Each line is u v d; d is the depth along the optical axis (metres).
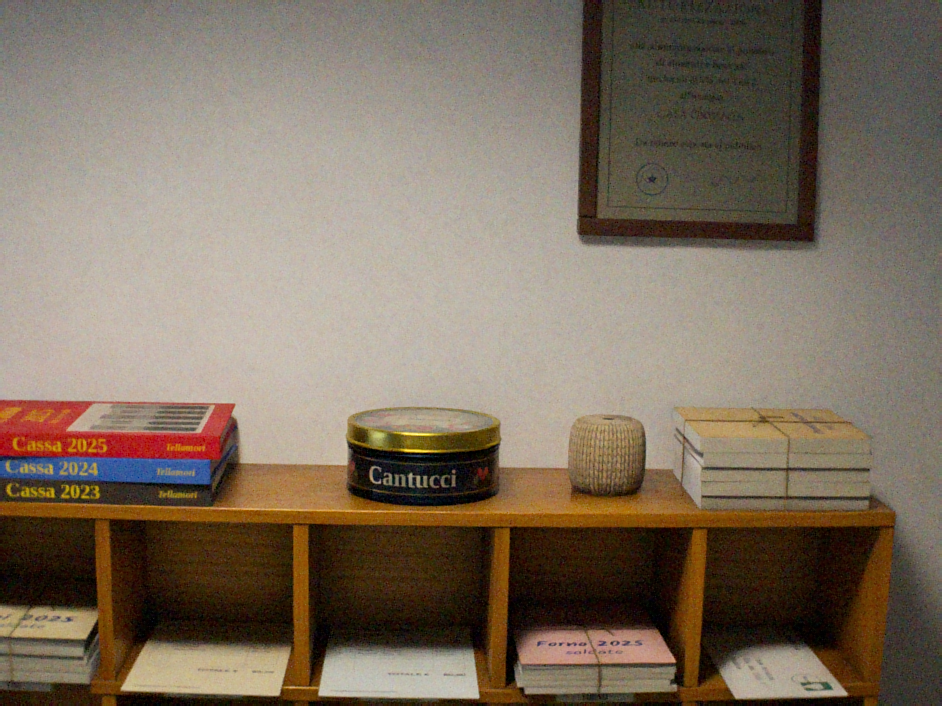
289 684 1.315
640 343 1.488
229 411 1.410
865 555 1.364
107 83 1.425
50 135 1.429
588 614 1.457
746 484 1.317
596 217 1.461
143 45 1.422
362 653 1.406
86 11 1.415
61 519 1.471
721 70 1.447
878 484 1.522
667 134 1.453
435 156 1.453
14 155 1.429
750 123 1.456
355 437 1.341
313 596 1.378
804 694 1.306
